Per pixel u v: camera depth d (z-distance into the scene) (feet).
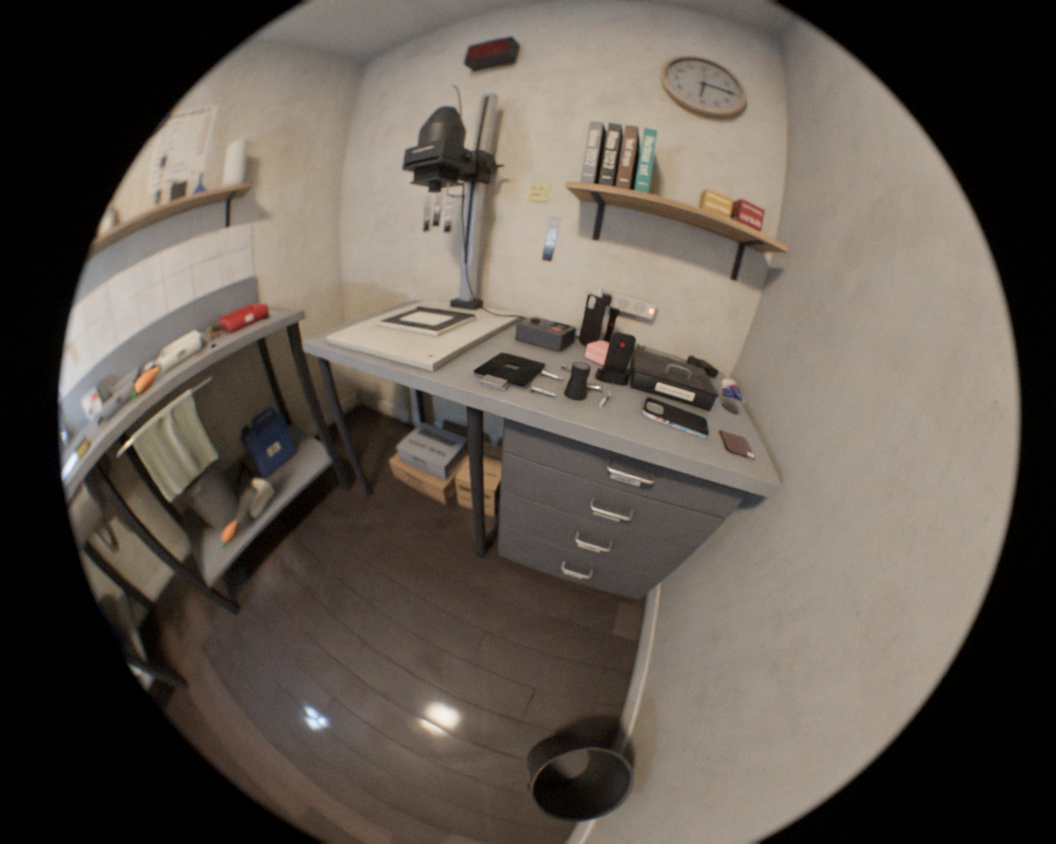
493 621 2.636
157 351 0.976
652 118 1.585
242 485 2.437
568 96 1.654
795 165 1.094
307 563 2.558
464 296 3.172
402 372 1.888
